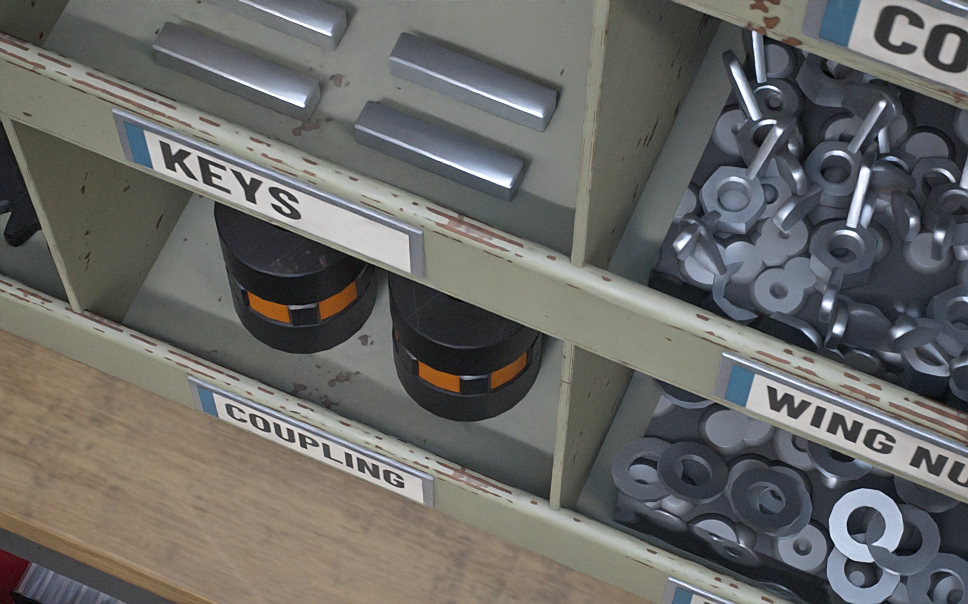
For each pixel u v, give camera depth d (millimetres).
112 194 639
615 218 511
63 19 556
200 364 646
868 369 510
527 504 630
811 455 634
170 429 679
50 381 685
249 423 663
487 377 648
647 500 638
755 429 652
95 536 665
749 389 500
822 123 528
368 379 683
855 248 507
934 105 530
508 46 555
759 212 512
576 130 545
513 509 632
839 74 523
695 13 508
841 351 508
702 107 548
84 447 676
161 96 508
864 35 367
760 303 509
